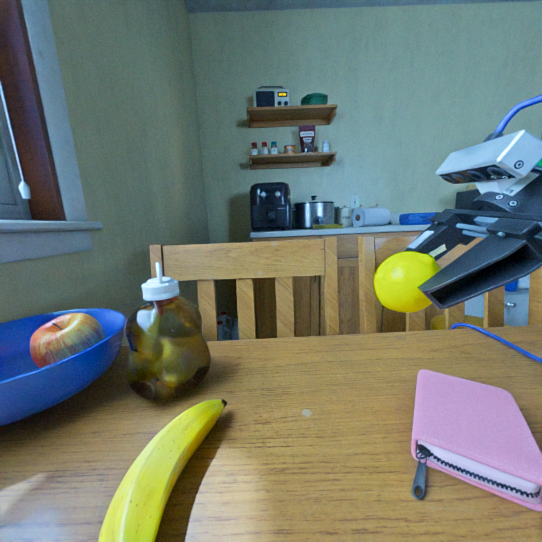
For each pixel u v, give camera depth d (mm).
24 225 409
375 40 1719
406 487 183
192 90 1670
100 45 680
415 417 220
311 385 302
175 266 547
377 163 1883
